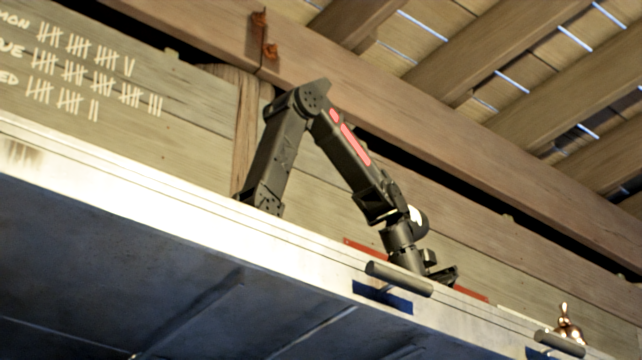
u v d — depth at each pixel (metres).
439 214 2.783
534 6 2.672
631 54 2.880
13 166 0.969
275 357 1.549
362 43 2.687
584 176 3.482
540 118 3.142
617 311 3.315
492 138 3.066
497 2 2.817
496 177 3.000
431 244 2.708
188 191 1.128
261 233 1.190
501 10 2.791
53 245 1.194
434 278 1.700
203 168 2.207
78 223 1.149
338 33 2.702
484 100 3.272
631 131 3.349
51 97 1.966
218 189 2.219
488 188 2.977
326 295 1.358
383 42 2.983
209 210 1.141
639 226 3.587
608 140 3.429
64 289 1.305
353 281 1.277
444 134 2.883
